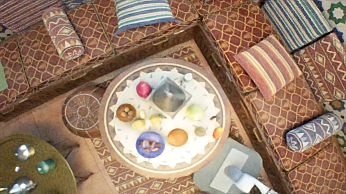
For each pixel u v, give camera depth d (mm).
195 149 1057
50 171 1052
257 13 1343
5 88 1154
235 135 1624
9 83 1166
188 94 887
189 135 1067
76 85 1558
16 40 1237
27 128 1537
